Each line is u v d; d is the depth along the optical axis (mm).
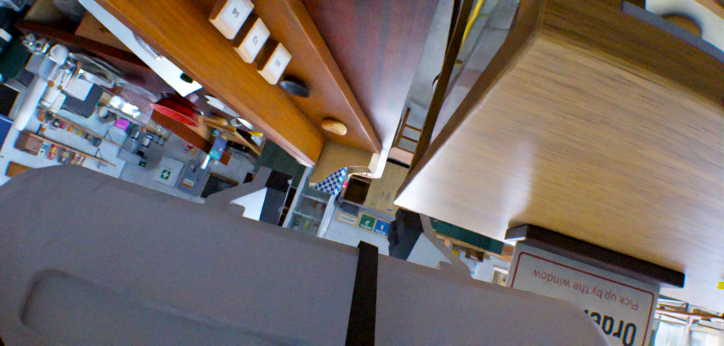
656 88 99
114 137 5646
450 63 544
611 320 336
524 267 356
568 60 105
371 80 928
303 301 86
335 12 696
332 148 1538
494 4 1889
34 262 66
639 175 158
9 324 51
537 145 169
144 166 6009
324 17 726
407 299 99
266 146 6264
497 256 5562
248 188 132
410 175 374
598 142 144
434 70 2756
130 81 1714
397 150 3555
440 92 532
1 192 73
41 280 66
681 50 99
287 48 828
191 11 729
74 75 2029
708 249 219
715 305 434
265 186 138
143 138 6099
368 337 73
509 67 120
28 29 1602
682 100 99
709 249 218
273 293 85
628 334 330
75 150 4650
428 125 519
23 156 4010
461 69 529
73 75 1955
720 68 98
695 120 105
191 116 1657
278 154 6235
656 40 99
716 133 105
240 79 931
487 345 94
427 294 104
